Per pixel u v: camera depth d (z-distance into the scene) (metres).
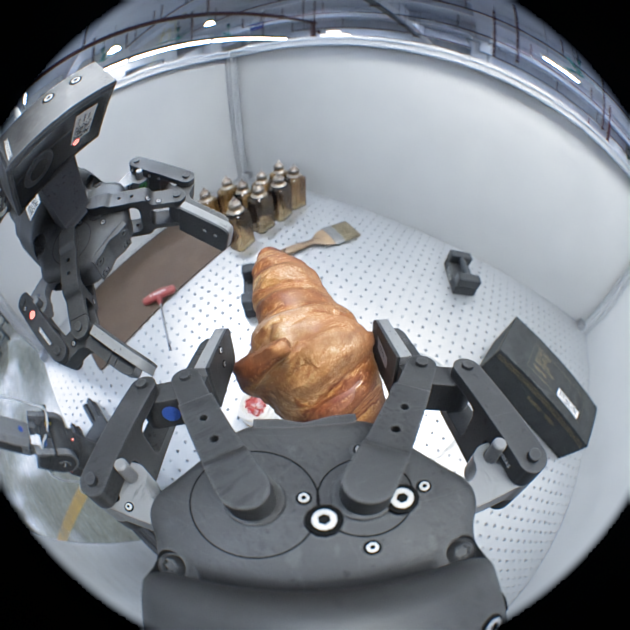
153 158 0.582
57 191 0.070
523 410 0.379
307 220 0.749
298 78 0.544
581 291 0.475
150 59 3.110
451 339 0.511
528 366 0.357
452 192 0.589
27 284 0.342
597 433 0.271
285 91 0.597
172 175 0.138
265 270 0.150
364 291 0.585
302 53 0.466
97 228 0.107
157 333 0.506
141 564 0.246
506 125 0.365
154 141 0.548
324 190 0.826
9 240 0.234
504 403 0.067
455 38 3.441
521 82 0.237
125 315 0.527
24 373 1.064
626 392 0.213
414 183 0.637
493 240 0.604
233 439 0.058
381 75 0.442
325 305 0.131
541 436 0.349
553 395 0.316
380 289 0.590
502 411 0.064
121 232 0.116
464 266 0.575
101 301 0.553
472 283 0.547
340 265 0.634
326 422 0.073
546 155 0.343
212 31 4.309
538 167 0.381
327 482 0.053
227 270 0.621
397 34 5.257
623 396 0.221
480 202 0.557
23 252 0.300
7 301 0.273
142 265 0.634
